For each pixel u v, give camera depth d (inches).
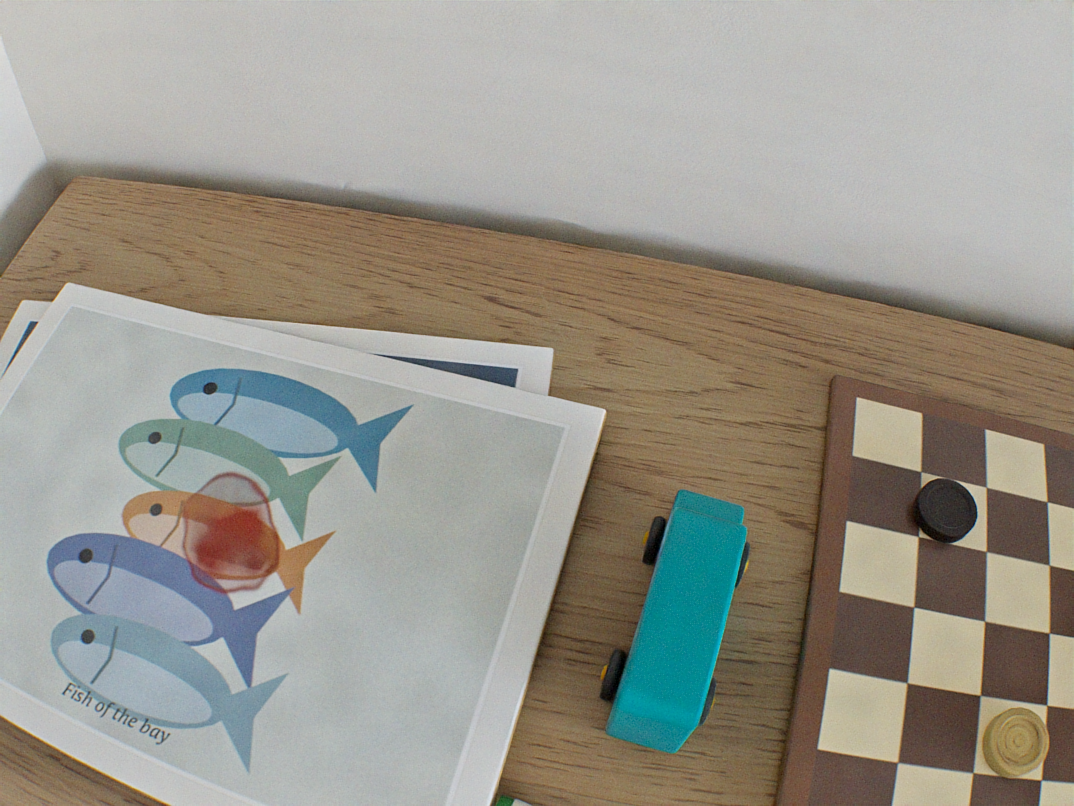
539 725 12.01
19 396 14.47
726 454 14.82
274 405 14.58
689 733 10.59
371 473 13.88
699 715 10.35
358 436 14.28
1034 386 15.96
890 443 14.73
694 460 14.74
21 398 14.44
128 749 10.94
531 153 17.27
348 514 13.43
